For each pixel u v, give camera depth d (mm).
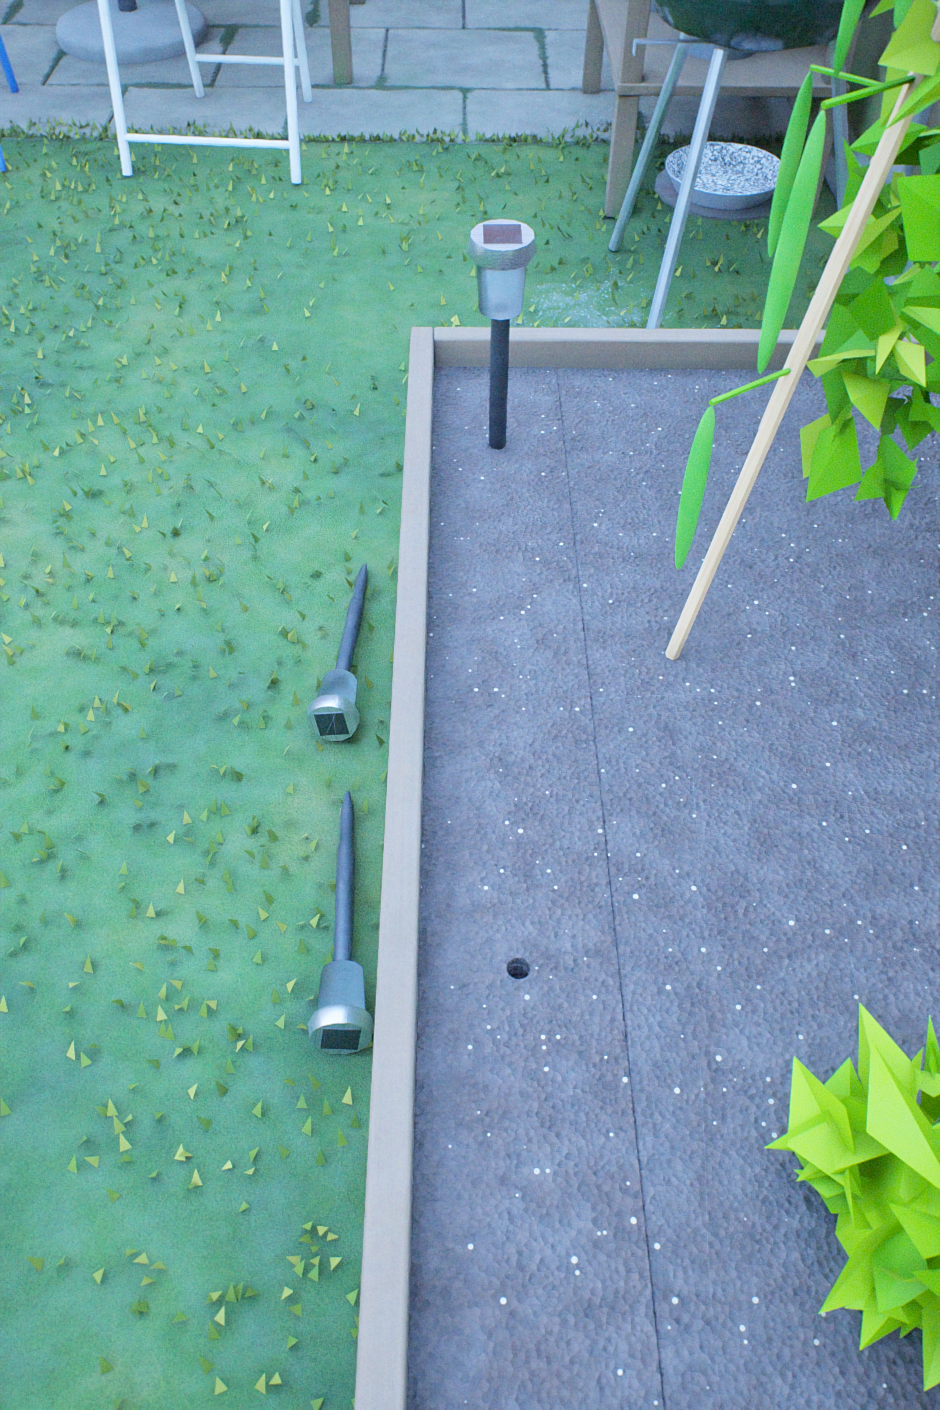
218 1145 1164
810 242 2467
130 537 1794
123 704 1561
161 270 2356
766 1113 824
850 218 825
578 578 1206
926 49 734
